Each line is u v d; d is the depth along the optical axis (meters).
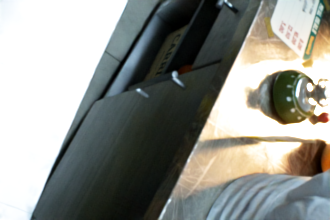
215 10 0.997
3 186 0.436
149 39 1.310
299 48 0.568
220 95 0.482
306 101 0.502
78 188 0.821
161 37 1.334
